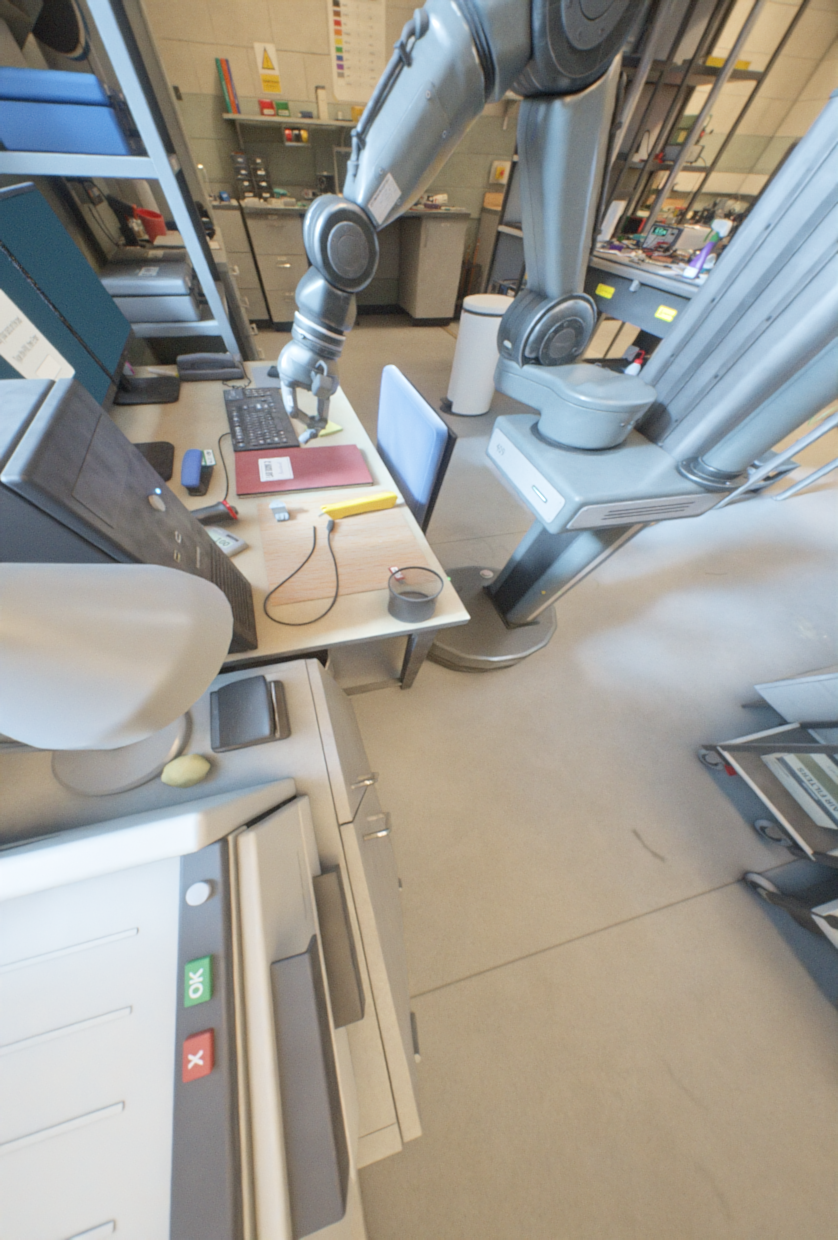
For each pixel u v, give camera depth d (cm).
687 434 43.9
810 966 80.6
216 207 262.8
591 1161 63.9
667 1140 65.6
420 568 47.8
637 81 164.4
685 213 220.0
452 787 100.9
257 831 24.2
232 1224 14.4
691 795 101.7
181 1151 15.3
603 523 45.2
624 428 42.2
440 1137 64.9
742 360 36.8
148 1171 15.6
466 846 92.4
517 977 78.0
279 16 222.6
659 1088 69.2
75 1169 15.6
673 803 100.3
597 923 83.9
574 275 36.0
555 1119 66.6
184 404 93.8
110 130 74.0
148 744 42.7
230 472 75.2
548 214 31.5
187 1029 17.4
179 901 20.4
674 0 146.8
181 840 20.0
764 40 271.7
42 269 64.0
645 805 99.7
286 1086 17.7
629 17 22.6
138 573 15.8
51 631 12.0
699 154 198.8
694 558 163.4
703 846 94.2
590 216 32.2
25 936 20.0
